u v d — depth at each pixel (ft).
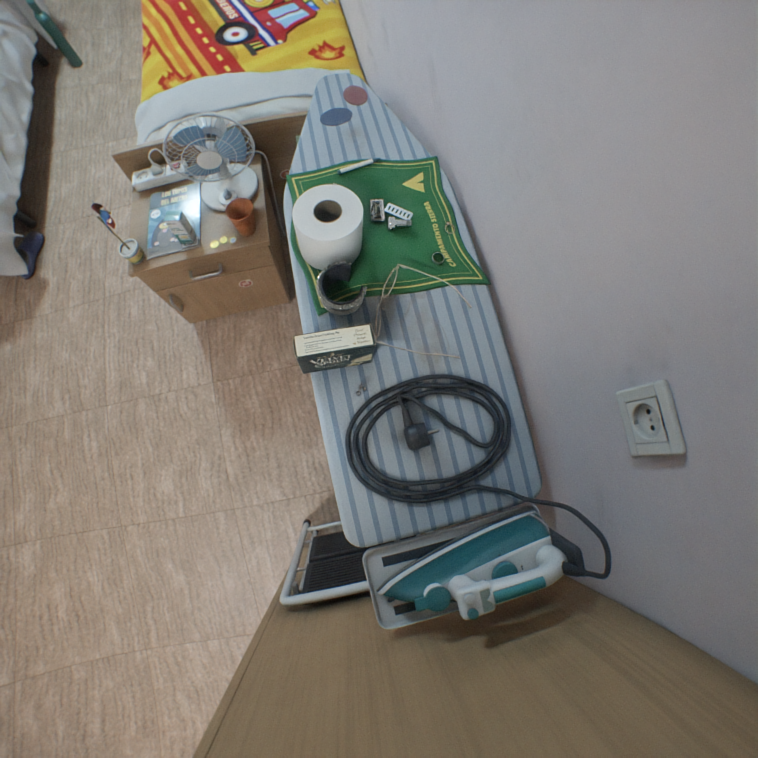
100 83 5.502
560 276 1.580
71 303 4.560
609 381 1.396
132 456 4.231
